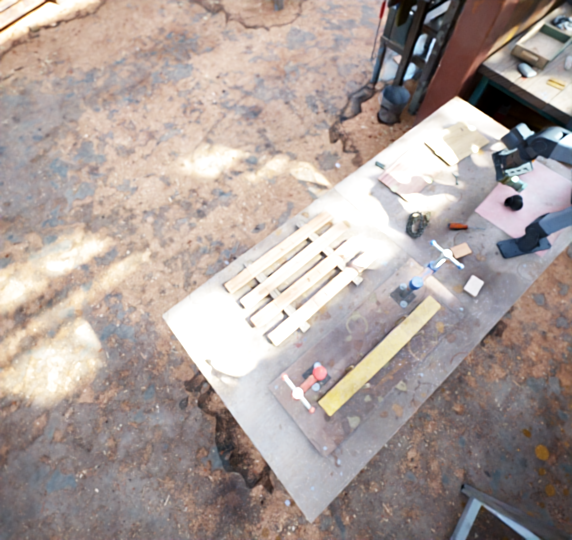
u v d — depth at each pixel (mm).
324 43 2961
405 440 1656
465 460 1615
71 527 1531
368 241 1228
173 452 1651
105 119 2614
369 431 968
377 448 950
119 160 2437
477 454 1625
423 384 1019
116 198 2296
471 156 1387
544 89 1462
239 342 1083
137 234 2174
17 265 2095
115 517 1544
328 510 1542
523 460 1611
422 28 2313
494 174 1346
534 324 1886
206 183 2335
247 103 2659
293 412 977
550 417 1687
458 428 1674
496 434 1659
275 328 1100
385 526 1513
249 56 2903
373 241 1227
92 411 1735
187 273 2053
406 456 1627
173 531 1519
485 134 1436
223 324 1108
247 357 1063
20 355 1862
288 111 2614
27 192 2332
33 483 1606
